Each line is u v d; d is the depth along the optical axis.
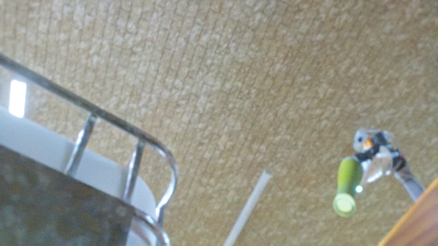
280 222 3.329
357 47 2.455
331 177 3.061
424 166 3.032
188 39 2.387
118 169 0.934
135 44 2.393
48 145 0.842
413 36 2.428
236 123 2.745
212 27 2.350
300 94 2.631
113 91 2.569
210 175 3.005
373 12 2.333
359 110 2.720
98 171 0.879
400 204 3.259
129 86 2.552
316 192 3.146
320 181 3.081
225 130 2.775
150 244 0.878
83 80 2.517
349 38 2.420
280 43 2.422
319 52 2.465
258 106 2.673
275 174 3.023
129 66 2.473
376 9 2.324
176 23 2.329
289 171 3.011
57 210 0.713
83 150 0.865
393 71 2.559
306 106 2.686
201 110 2.674
